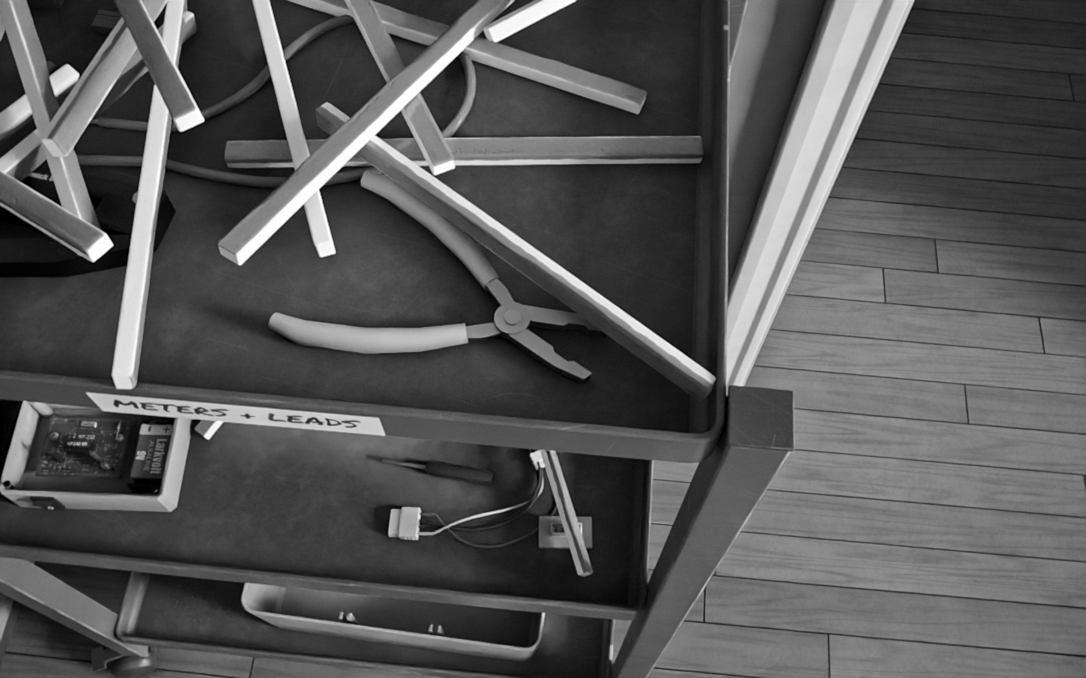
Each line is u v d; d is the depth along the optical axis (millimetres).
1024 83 1648
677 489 1312
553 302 486
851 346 1414
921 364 1402
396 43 563
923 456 1338
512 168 523
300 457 796
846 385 1386
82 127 478
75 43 560
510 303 475
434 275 492
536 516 777
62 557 733
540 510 779
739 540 1282
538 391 464
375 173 509
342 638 1081
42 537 763
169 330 476
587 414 459
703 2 581
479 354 472
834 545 1280
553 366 463
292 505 778
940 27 1704
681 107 544
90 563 742
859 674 1206
